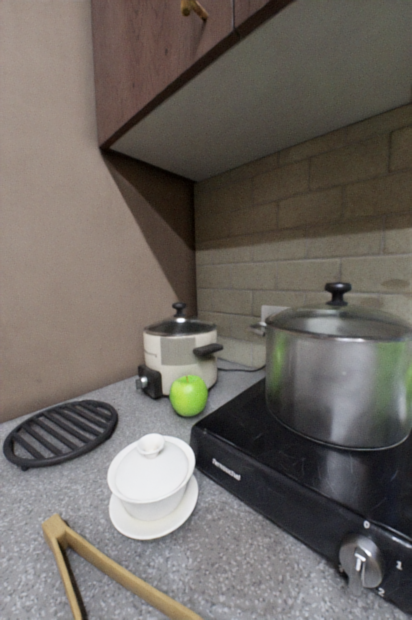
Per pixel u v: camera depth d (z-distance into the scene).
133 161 0.621
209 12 0.301
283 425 0.333
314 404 0.293
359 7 0.254
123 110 0.457
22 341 0.473
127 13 0.415
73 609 0.174
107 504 0.285
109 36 0.461
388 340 0.255
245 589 0.202
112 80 0.471
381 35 0.287
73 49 0.490
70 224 0.522
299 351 0.299
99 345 0.595
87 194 0.543
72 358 0.549
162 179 0.694
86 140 0.530
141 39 0.397
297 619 0.180
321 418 0.290
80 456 0.366
